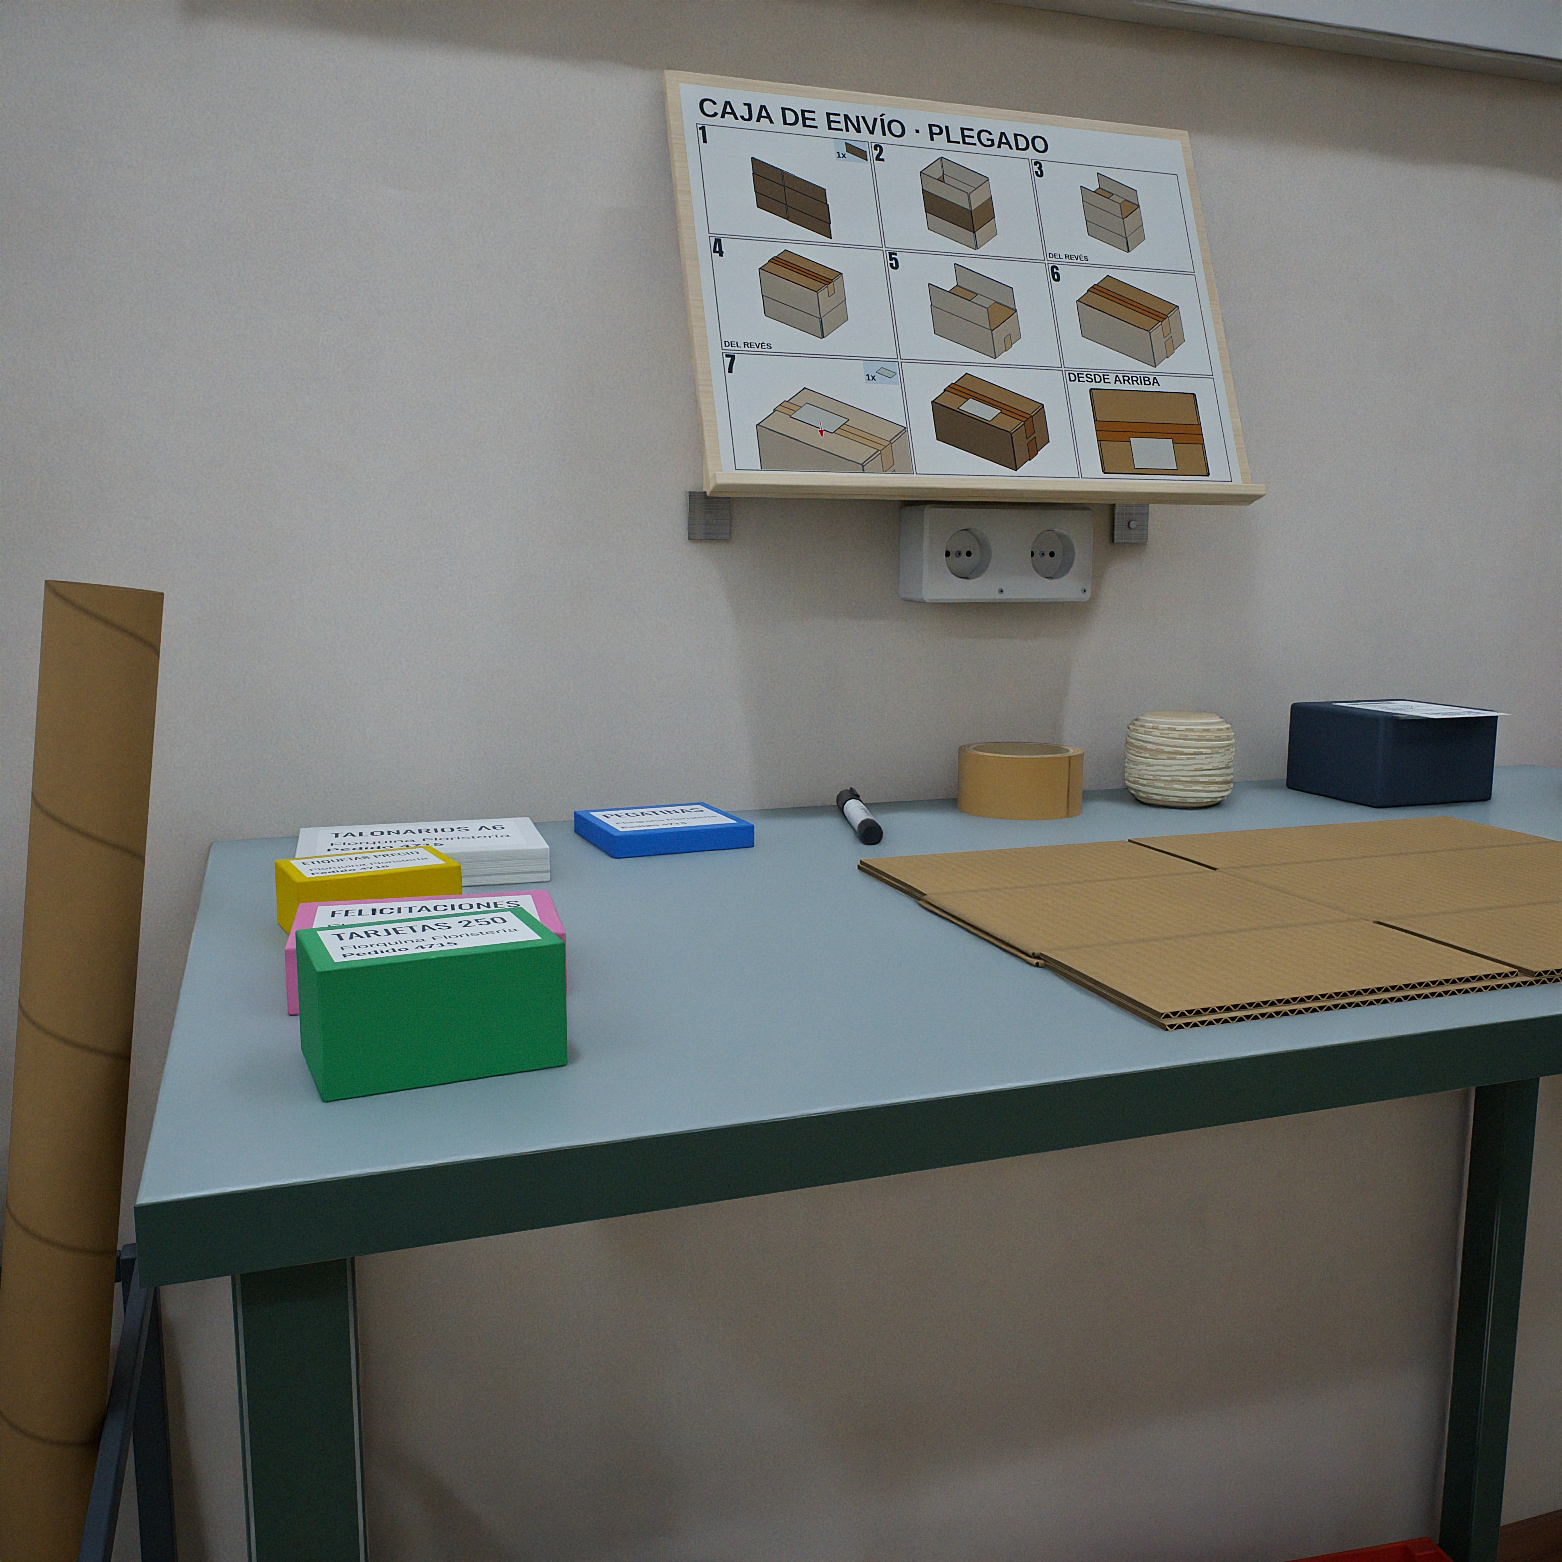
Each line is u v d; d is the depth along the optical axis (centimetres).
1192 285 111.8
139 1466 99.8
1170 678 123.4
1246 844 94.8
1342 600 128.2
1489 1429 140.3
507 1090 52.5
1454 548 131.6
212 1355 104.6
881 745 115.3
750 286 99.3
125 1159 100.6
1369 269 124.1
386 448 99.5
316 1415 48.8
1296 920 74.7
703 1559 120.7
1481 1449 140.3
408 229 97.9
